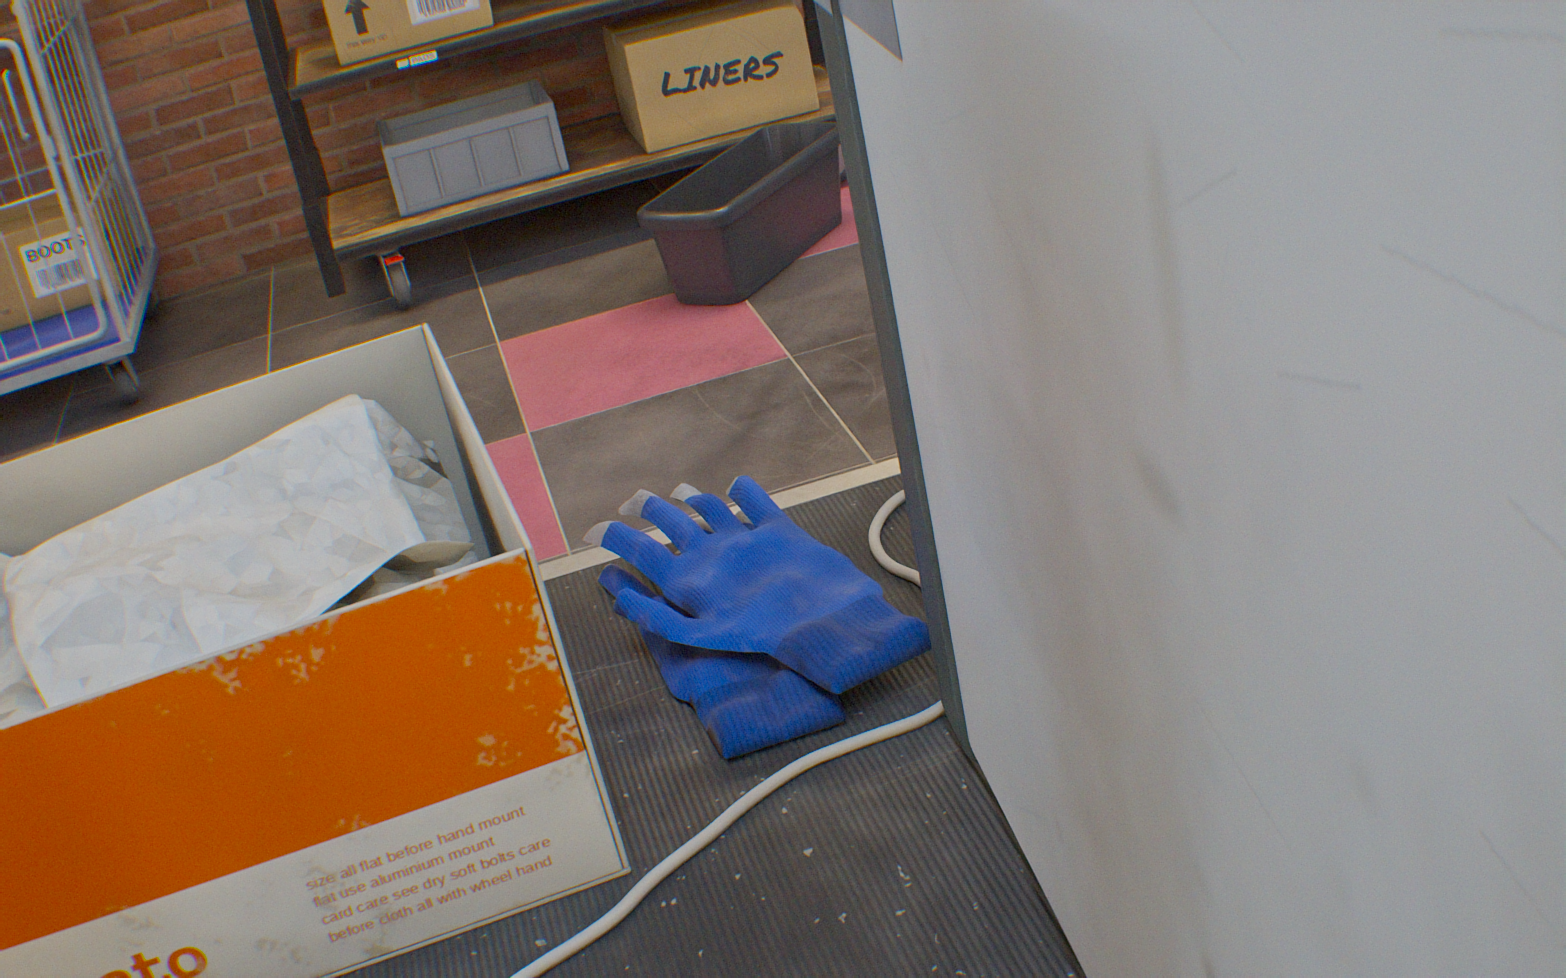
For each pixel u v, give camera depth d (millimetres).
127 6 3991
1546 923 230
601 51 4397
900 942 649
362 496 782
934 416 610
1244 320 293
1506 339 205
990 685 637
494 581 641
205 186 4236
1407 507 246
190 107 4142
